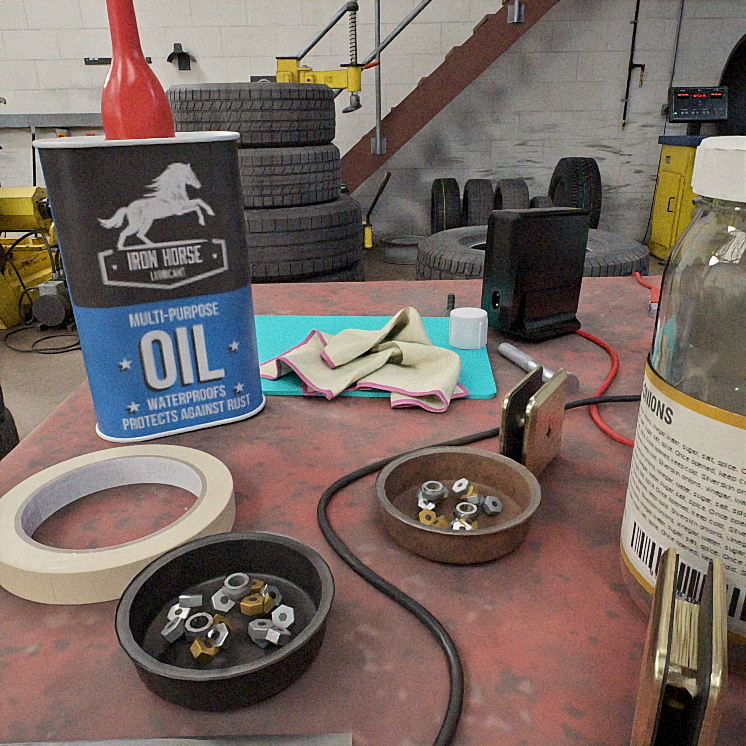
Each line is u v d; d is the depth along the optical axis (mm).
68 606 248
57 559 250
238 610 240
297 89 1850
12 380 2879
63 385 2816
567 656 222
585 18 5172
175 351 366
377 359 442
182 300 357
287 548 248
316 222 1901
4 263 3708
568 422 393
